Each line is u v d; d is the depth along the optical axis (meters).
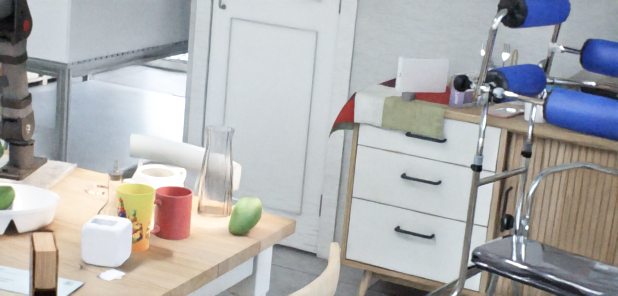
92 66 4.232
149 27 4.518
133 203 2.205
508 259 2.701
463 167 3.674
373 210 3.848
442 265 3.772
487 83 2.666
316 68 4.339
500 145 3.603
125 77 7.664
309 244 4.499
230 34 4.476
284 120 4.444
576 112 2.409
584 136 3.468
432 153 3.713
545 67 2.846
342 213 4.403
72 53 4.074
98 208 2.485
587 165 3.012
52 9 4.039
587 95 2.421
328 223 4.425
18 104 2.571
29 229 2.278
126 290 2.036
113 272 2.110
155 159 2.956
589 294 2.554
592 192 3.527
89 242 2.133
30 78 7.068
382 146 3.789
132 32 4.411
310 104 4.373
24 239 2.245
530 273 2.654
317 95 4.359
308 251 4.537
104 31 4.234
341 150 4.340
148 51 4.557
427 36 4.110
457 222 3.719
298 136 4.429
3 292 1.951
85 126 5.284
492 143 3.614
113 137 5.130
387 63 4.201
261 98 4.471
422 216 3.771
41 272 1.791
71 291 1.992
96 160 4.727
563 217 3.585
